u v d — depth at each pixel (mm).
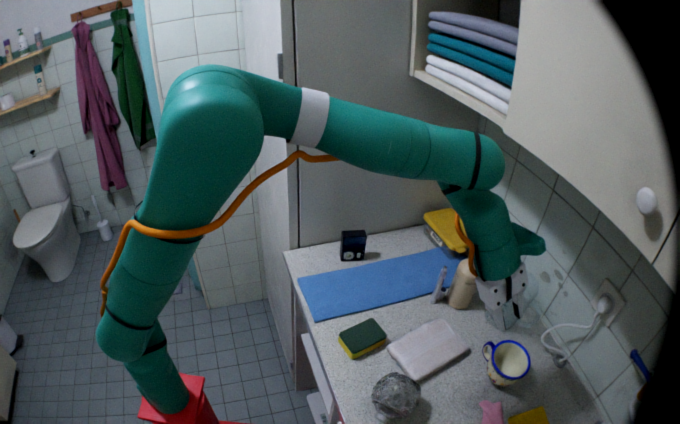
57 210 2134
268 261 1665
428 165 363
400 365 735
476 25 523
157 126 1435
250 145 291
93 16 1718
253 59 1079
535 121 433
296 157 381
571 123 360
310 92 342
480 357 733
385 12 687
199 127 267
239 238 1781
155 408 740
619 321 501
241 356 1801
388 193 1025
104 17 1747
